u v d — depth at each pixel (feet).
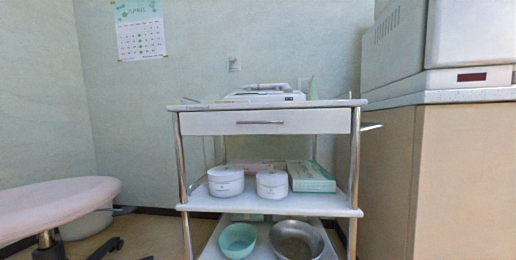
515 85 0.961
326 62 2.269
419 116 0.945
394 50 1.301
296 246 1.632
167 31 2.581
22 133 2.224
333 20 2.196
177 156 1.155
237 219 2.041
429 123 0.914
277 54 2.359
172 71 2.645
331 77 2.281
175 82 2.659
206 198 1.285
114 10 2.678
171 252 2.104
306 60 2.307
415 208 0.986
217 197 1.277
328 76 2.285
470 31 0.929
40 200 1.162
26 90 2.266
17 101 2.186
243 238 1.741
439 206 0.954
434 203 0.956
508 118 0.854
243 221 2.086
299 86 2.291
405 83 1.205
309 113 1.002
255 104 1.036
